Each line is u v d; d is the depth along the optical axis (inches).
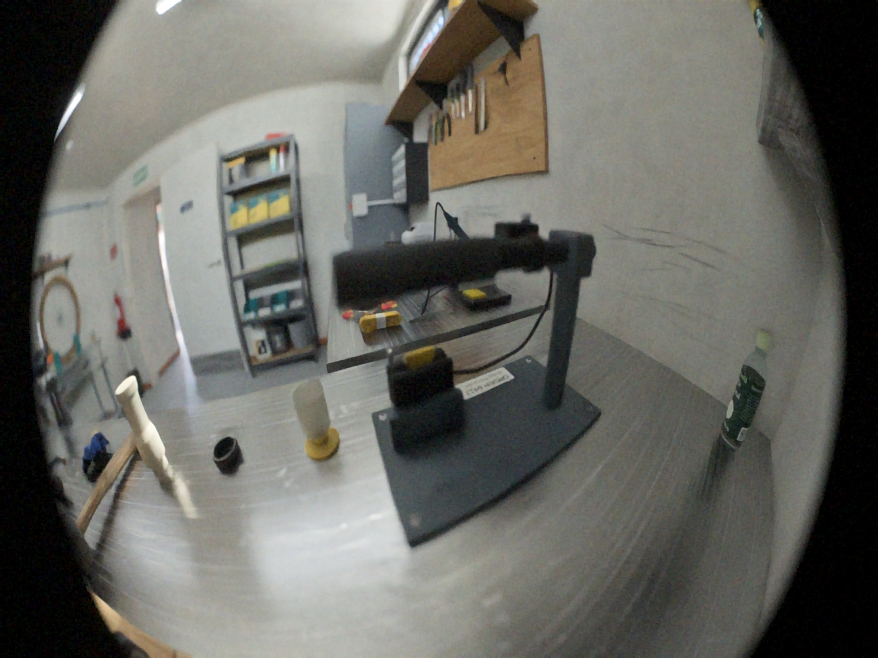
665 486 5.95
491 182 32.01
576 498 7.12
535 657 3.13
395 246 6.01
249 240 76.44
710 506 3.92
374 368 15.67
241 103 57.12
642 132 11.67
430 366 9.95
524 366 14.49
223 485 6.83
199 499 5.69
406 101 43.55
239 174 59.89
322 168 82.95
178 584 2.28
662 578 3.26
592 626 3.29
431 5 37.27
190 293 63.42
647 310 14.70
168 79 19.29
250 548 5.11
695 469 5.70
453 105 35.49
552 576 5.02
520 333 19.10
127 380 4.37
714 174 6.93
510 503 7.55
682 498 5.08
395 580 5.44
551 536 6.17
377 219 65.82
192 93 33.09
